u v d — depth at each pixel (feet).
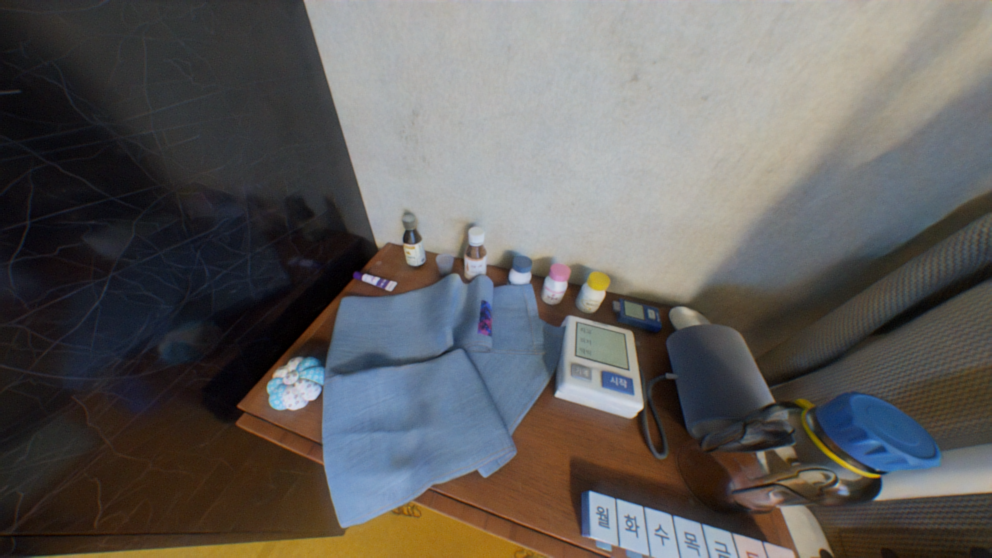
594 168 1.357
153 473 1.044
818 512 1.269
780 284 1.479
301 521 2.073
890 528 1.023
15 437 0.706
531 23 1.046
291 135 1.302
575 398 1.264
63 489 0.813
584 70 1.100
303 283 1.594
